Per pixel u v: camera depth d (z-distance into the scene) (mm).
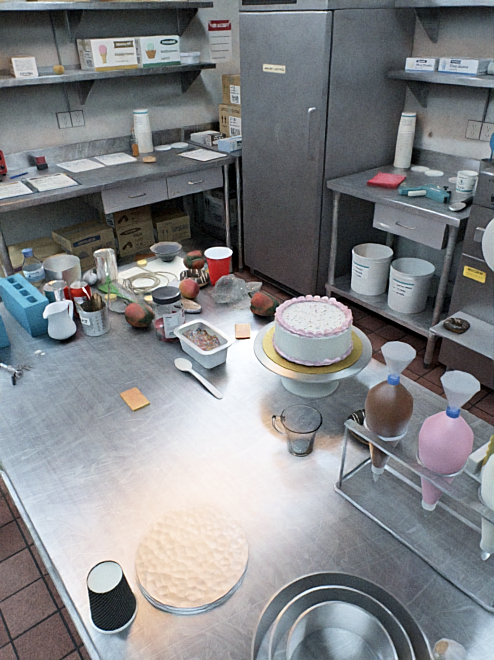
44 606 1758
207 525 961
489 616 821
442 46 2864
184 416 1240
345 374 1184
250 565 903
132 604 825
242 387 1332
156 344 1512
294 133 2959
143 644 793
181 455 1131
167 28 3531
